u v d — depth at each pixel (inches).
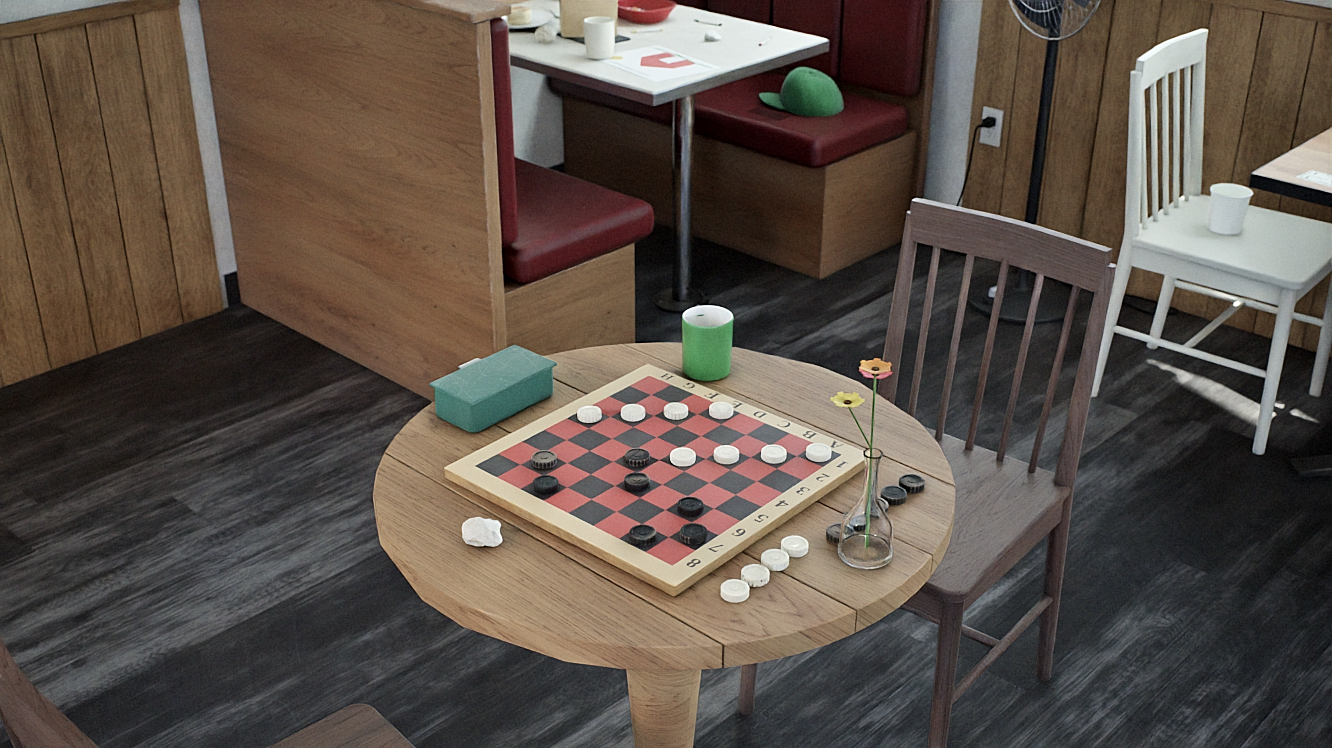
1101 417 147.44
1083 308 170.20
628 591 71.46
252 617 118.20
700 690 110.37
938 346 161.45
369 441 142.99
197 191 162.01
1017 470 103.77
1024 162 177.41
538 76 193.96
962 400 150.54
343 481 136.49
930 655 114.08
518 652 114.32
